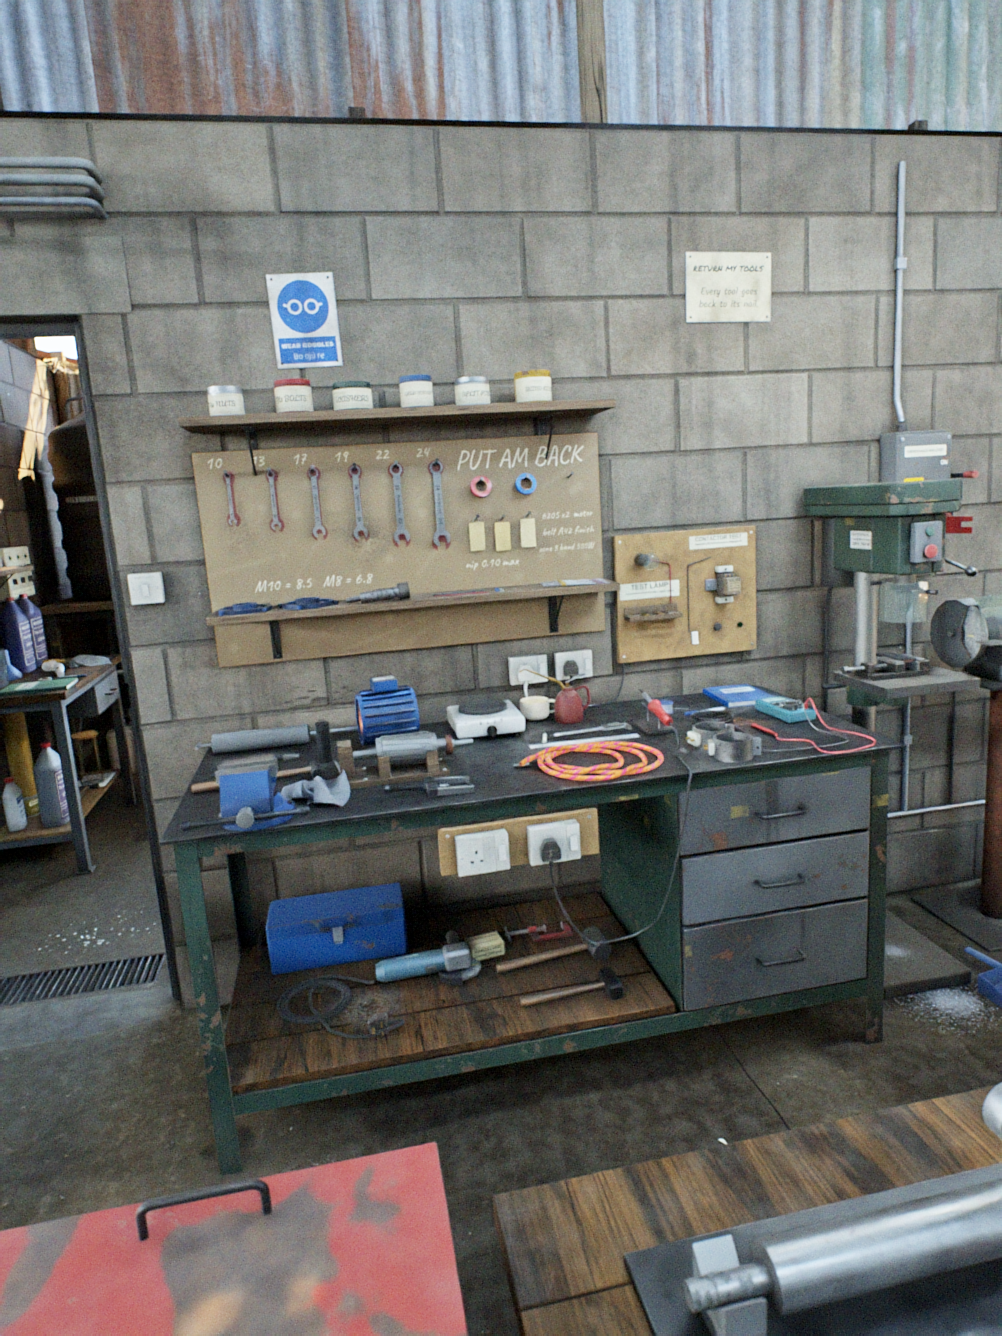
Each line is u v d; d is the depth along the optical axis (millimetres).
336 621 2525
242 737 2425
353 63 2358
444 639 2600
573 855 1954
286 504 2439
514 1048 2086
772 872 2140
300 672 2547
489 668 2662
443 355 2471
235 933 2649
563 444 2570
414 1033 2118
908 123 2720
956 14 2685
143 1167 2028
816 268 2651
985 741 3083
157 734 2493
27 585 4432
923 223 2696
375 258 2389
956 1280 829
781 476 2747
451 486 2524
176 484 2388
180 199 2267
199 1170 2008
